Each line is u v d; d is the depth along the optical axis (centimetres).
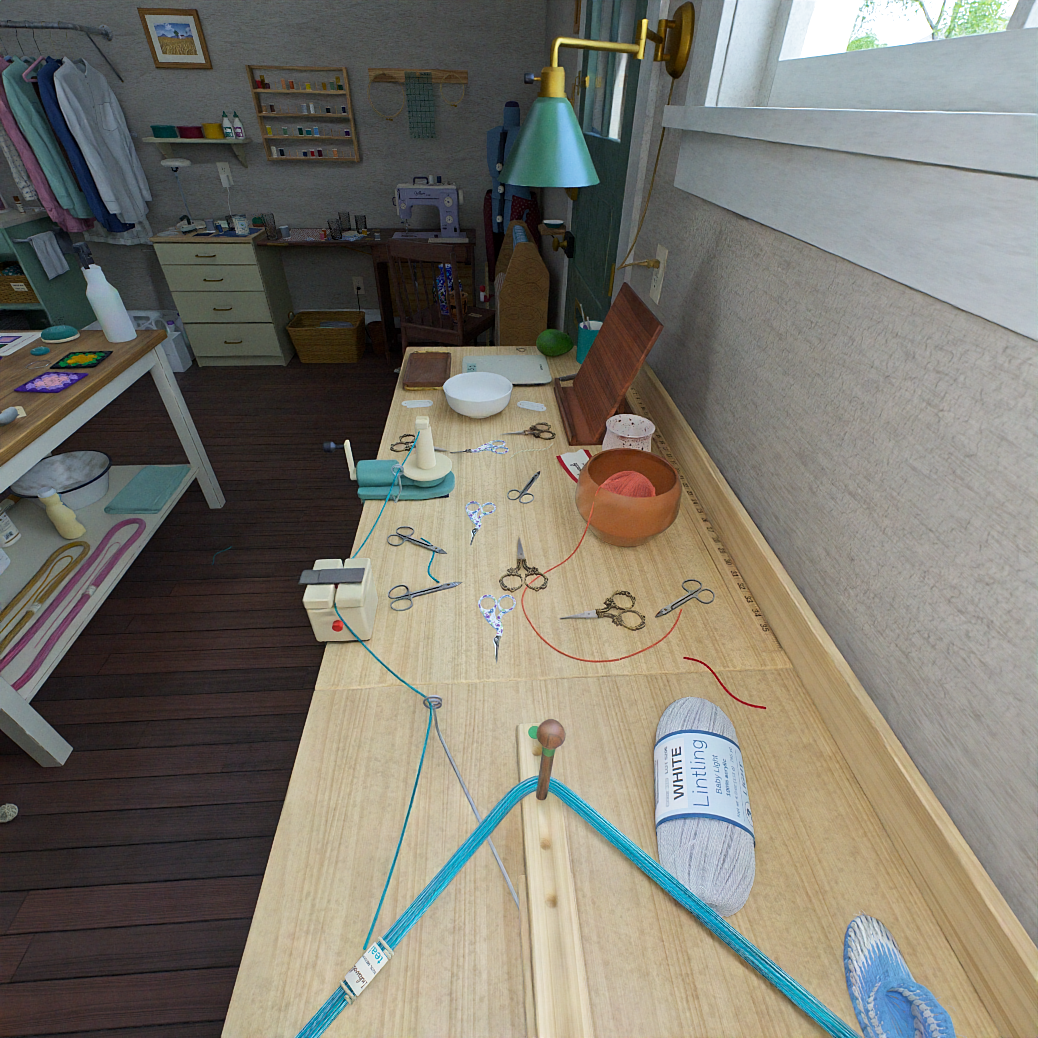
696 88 92.5
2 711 124.9
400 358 368.7
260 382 334.2
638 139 125.9
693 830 43.2
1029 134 34.4
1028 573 40.1
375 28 287.2
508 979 41.5
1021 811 41.1
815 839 49.8
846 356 59.4
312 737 57.0
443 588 74.1
